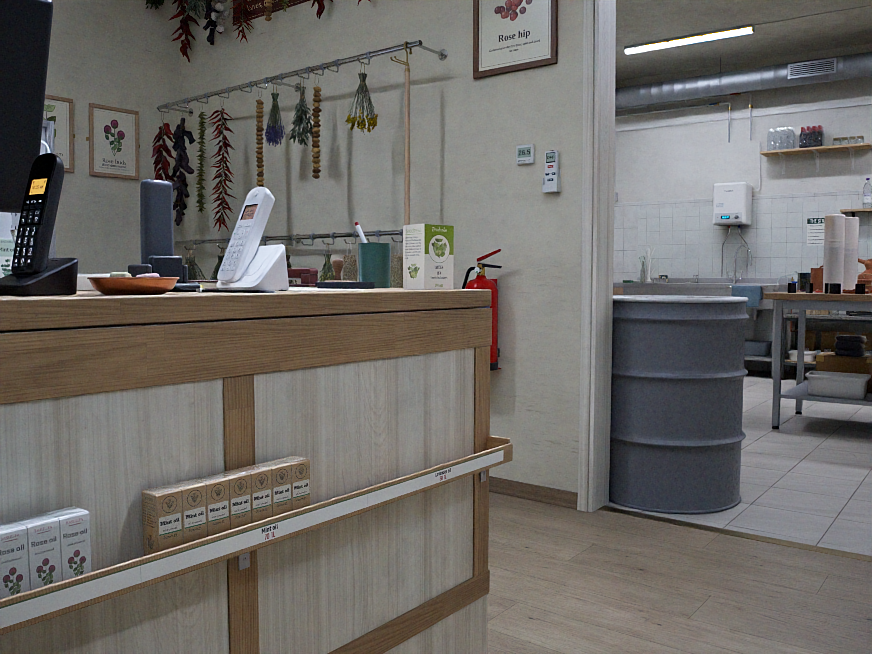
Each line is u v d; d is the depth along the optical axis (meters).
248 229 1.149
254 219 1.151
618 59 7.726
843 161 7.200
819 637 1.948
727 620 2.061
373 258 1.579
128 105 4.374
